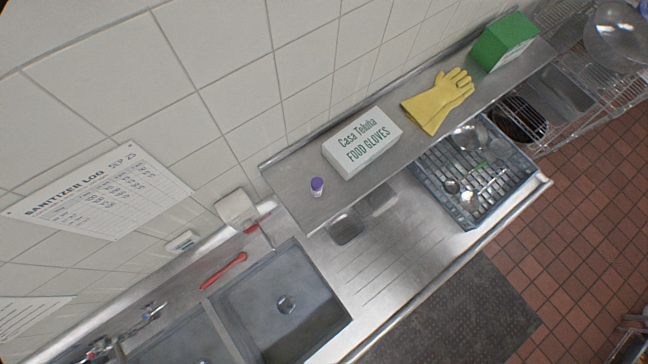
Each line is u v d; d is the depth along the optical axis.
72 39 0.310
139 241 0.762
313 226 0.822
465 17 0.918
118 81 0.380
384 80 0.920
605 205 2.459
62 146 0.404
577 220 2.398
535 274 2.229
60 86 0.340
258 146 0.756
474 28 1.046
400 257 1.333
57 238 0.550
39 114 0.350
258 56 0.502
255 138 0.715
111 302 0.955
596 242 2.344
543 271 2.241
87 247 0.636
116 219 0.614
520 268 2.240
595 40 1.163
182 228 0.864
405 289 1.291
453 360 2.001
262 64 0.524
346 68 0.717
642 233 2.394
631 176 2.569
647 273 2.282
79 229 0.564
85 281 0.751
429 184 1.450
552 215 2.400
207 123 0.559
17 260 0.526
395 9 0.644
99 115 0.402
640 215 2.447
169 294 1.174
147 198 0.624
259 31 0.460
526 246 2.299
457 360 1.992
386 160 0.904
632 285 2.243
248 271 1.368
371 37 0.675
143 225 0.711
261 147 0.770
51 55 0.309
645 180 2.565
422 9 0.716
